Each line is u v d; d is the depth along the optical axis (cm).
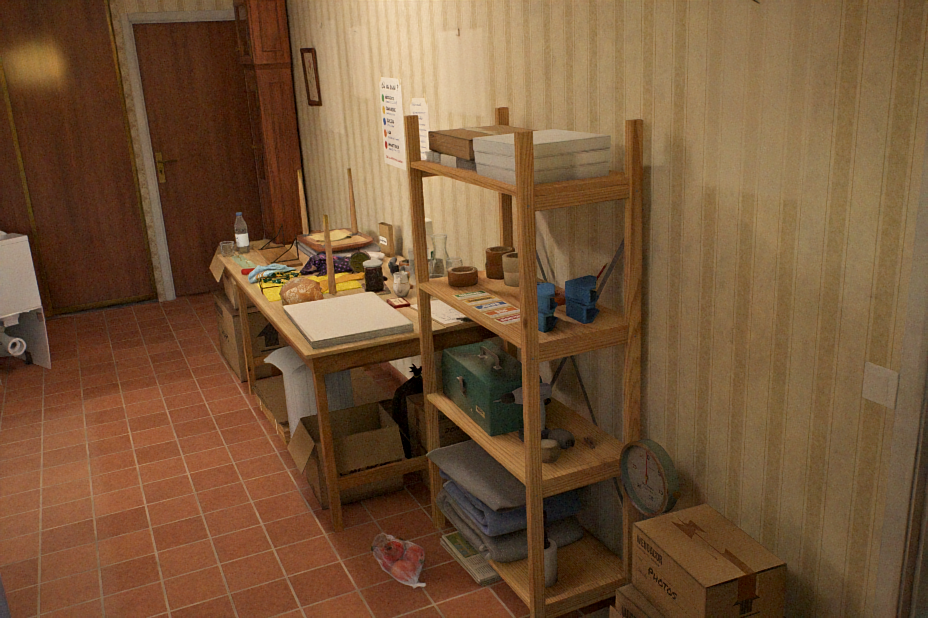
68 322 614.4
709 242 218.2
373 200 458.4
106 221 629.6
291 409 377.0
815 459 197.7
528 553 252.3
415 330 314.5
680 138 221.5
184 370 507.8
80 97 601.8
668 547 200.7
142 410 452.9
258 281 394.0
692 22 209.9
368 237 445.0
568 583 267.5
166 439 416.9
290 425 382.3
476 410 281.6
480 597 285.6
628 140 229.1
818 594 204.4
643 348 253.0
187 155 639.3
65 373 513.2
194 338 564.8
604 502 289.6
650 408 255.1
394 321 316.2
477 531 284.8
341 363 304.9
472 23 317.2
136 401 465.3
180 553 320.2
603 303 268.7
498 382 272.9
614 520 285.6
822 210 183.3
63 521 346.9
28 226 604.9
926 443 171.6
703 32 207.0
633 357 247.6
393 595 289.1
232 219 665.3
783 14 183.8
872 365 177.3
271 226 586.8
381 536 302.8
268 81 551.5
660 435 252.8
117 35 596.7
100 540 331.7
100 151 616.0
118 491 368.8
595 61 250.0
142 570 310.8
